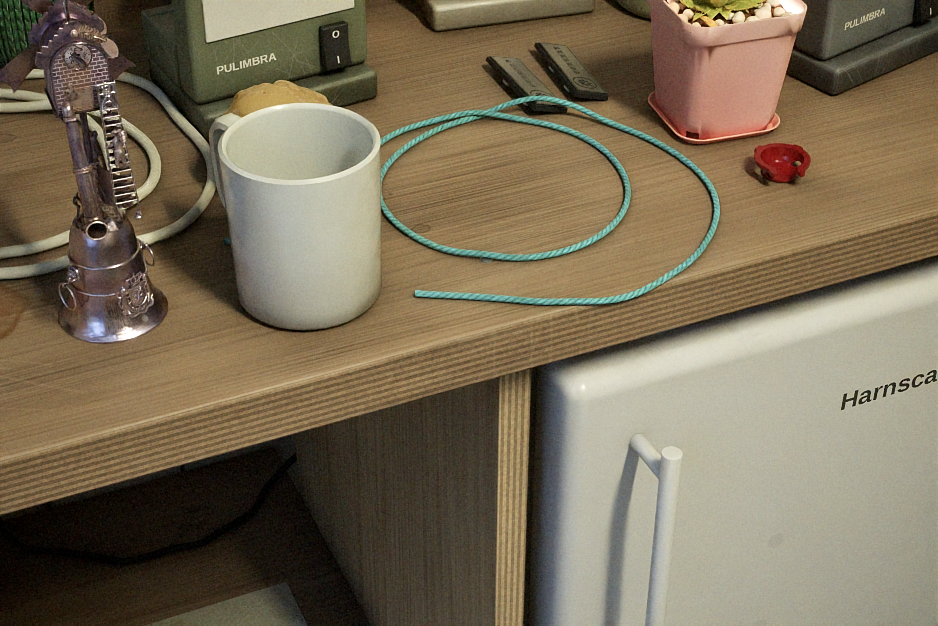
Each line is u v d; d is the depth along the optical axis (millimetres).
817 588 1099
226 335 838
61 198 946
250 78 1002
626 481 956
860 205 942
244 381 807
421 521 1104
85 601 1335
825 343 963
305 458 1386
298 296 824
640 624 1038
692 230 920
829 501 1051
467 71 1077
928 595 1163
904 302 975
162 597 1338
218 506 1428
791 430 994
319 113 847
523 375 899
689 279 884
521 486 948
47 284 875
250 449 1488
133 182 783
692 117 988
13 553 1380
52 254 898
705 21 961
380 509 1196
